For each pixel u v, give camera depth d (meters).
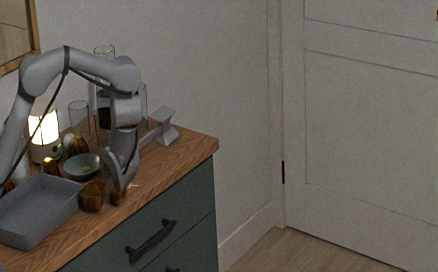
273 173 3.776
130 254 2.289
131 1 2.851
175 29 3.067
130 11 2.855
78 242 2.087
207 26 3.222
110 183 2.331
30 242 2.058
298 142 3.645
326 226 3.674
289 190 3.761
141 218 2.302
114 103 1.933
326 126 3.529
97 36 2.746
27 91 1.845
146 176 2.346
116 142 2.014
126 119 1.942
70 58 1.869
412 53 3.143
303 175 3.680
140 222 2.301
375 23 3.226
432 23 3.063
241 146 3.555
